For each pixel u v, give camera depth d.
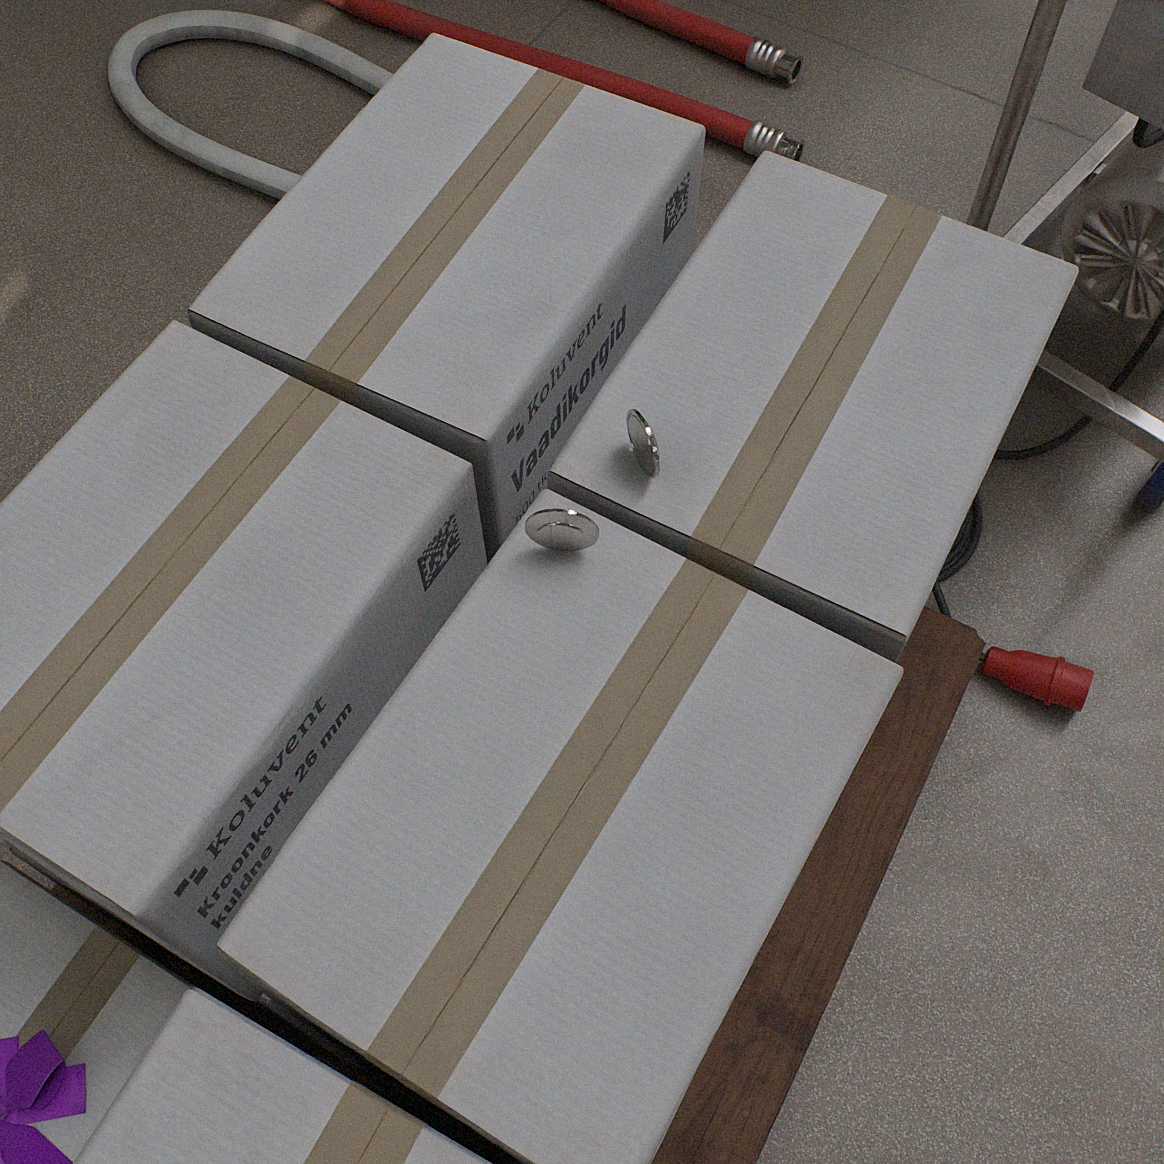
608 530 0.841
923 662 1.450
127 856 0.733
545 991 0.693
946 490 0.855
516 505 1.001
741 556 0.830
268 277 0.958
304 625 0.808
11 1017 0.975
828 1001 1.265
